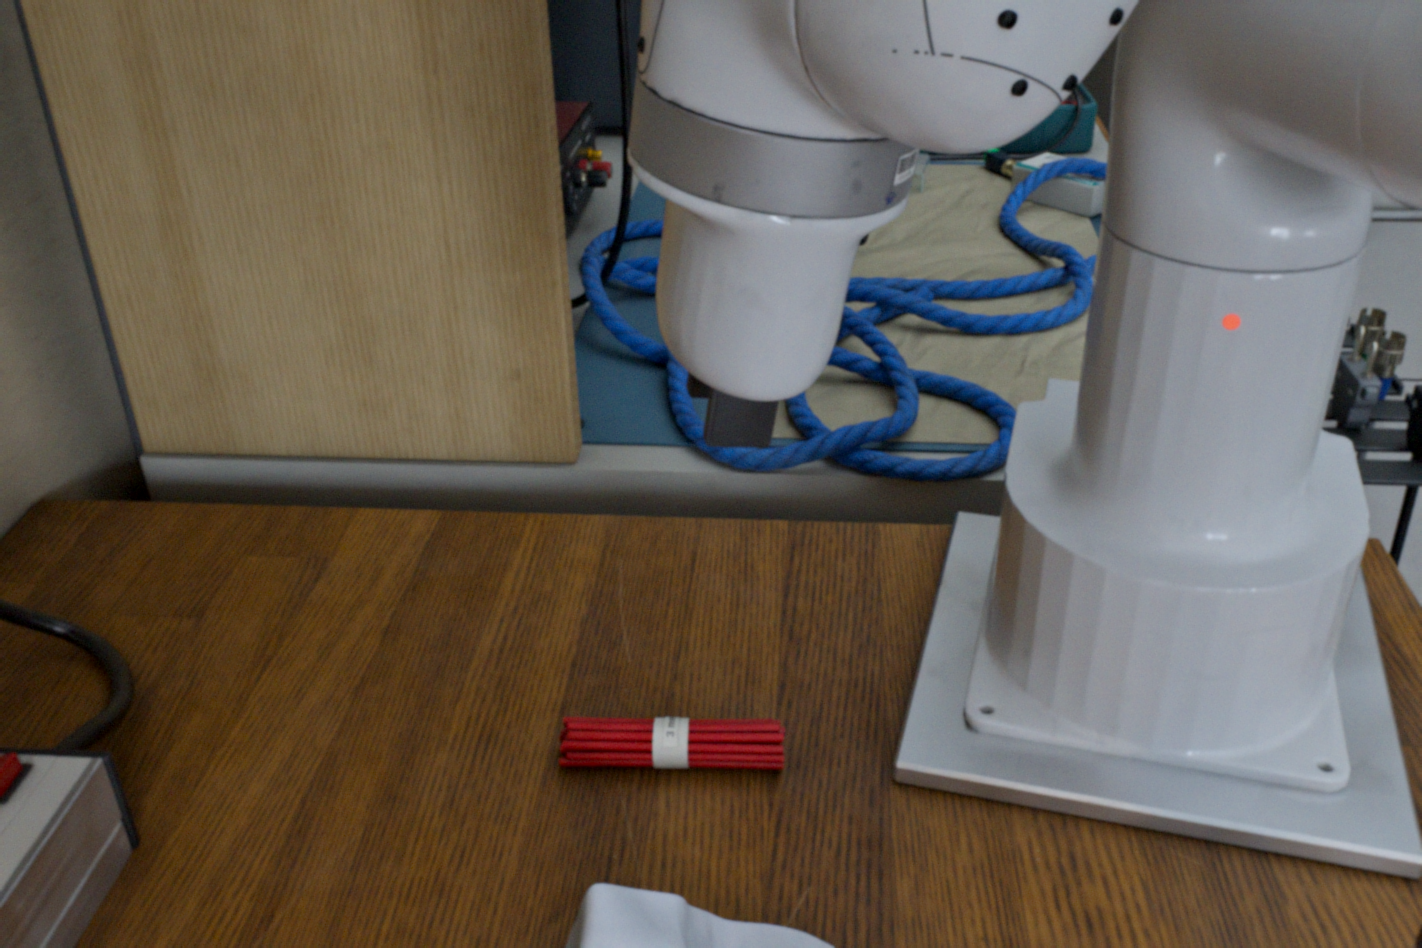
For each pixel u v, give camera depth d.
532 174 0.590
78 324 0.684
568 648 0.539
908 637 0.540
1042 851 0.441
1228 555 0.435
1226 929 0.412
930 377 0.711
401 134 0.586
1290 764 0.452
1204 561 0.434
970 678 0.495
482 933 0.416
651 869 0.437
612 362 0.761
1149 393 0.422
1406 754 0.477
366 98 0.579
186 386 0.661
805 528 0.612
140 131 0.595
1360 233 0.395
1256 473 0.425
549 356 0.636
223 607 0.568
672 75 0.324
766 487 0.658
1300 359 0.407
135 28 0.572
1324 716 0.473
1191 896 0.423
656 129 0.334
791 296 0.342
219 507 0.638
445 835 0.452
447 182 0.595
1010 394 0.715
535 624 0.553
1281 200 0.386
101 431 0.709
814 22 0.282
